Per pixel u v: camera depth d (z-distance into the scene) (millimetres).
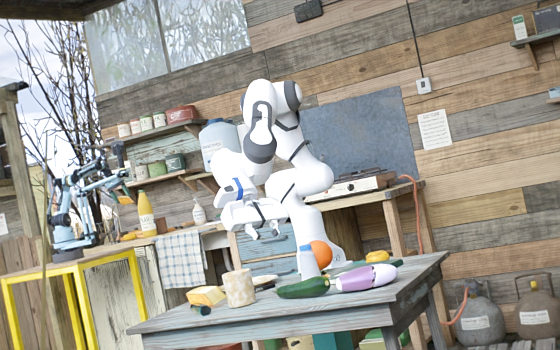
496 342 3486
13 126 5205
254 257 3710
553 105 3527
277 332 1846
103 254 3665
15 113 5247
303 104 4131
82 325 4301
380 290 1768
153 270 4002
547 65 3525
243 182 2071
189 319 1952
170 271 3843
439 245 3838
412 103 3843
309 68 4109
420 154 3844
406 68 3844
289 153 2549
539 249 3607
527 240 3633
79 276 3466
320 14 4015
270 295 2074
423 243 3791
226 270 4452
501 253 3693
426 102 3809
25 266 5030
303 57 4107
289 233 3608
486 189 3703
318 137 4098
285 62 4160
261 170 2122
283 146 2549
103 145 4567
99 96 4794
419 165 3851
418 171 3856
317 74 4078
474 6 3659
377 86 3924
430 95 3796
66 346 4107
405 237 3919
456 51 3719
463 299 3802
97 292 4204
